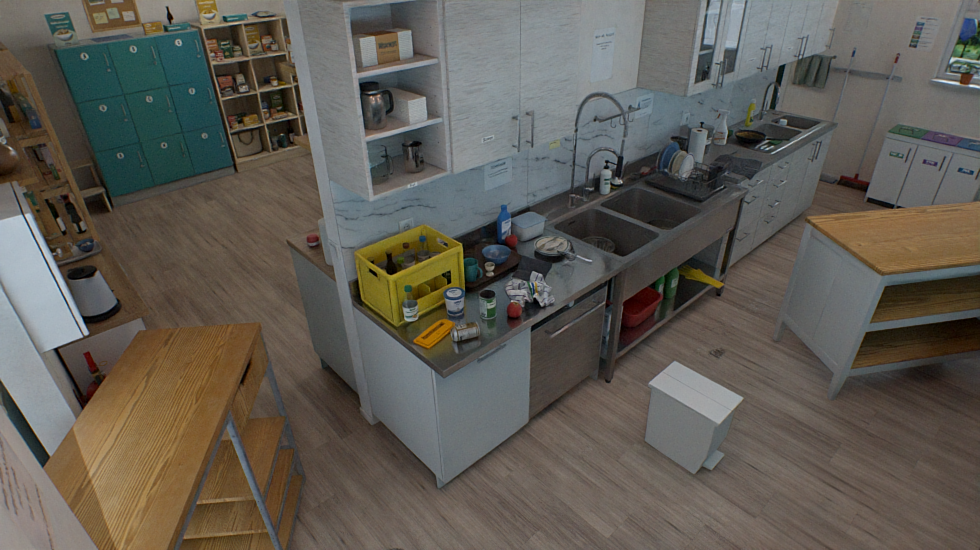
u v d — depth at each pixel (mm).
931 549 2428
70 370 2433
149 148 5655
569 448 2970
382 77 2326
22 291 1687
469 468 2869
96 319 2460
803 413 3146
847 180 5822
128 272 4581
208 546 2439
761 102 5022
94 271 2432
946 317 3015
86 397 2348
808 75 5759
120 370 2064
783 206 4678
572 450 2958
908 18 5006
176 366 2081
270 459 2340
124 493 1602
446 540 2529
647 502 2680
